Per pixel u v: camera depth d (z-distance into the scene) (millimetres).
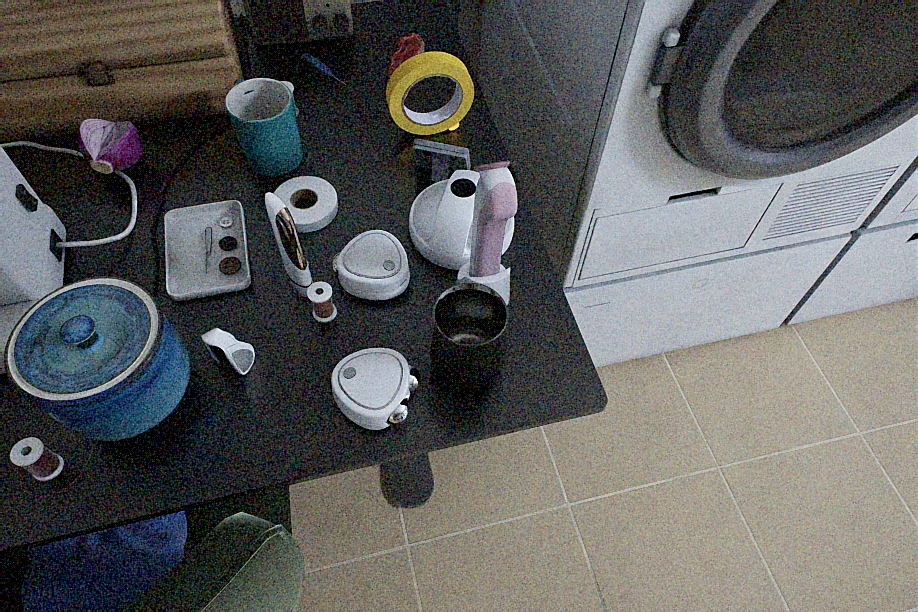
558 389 724
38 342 600
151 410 625
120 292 627
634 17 780
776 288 1437
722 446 1463
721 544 1349
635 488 1407
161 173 879
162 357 616
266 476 663
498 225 659
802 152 1005
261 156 847
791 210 1197
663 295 1337
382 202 863
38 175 871
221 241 813
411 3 1099
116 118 907
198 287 781
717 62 803
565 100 1047
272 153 845
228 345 677
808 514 1388
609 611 1276
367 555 1319
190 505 648
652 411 1503
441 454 1434
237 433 687
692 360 1577
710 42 786
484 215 637
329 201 837
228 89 912
